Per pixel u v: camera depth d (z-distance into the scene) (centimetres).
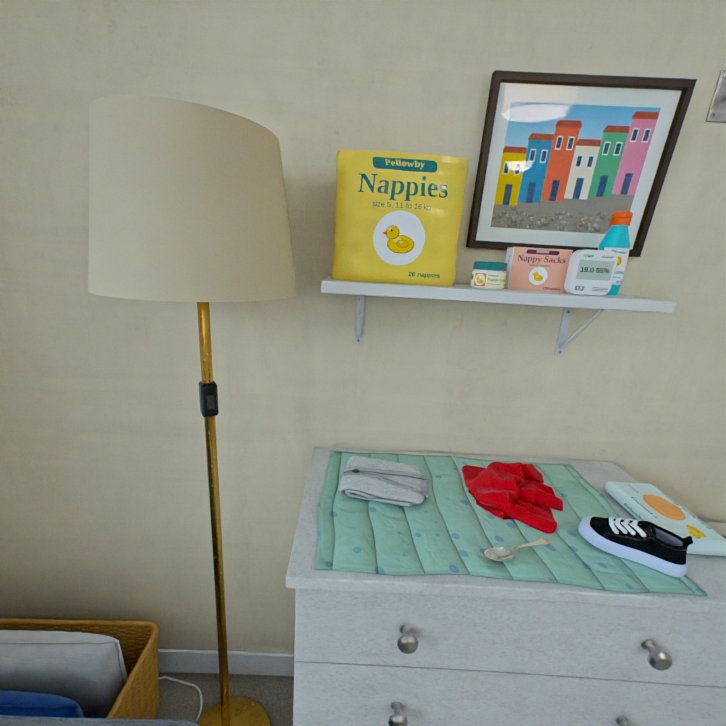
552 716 66.8
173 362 92.5
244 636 118.3
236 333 90.4
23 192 81.6
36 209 82.6
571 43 73.5
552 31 73.0
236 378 93.7
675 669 63.4
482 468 89.8
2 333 90.6
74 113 77.3
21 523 106.3
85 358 92.3
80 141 78.7
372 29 72.9
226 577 111.7
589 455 99.4
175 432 98.0
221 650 92.2
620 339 90.3
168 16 72.6
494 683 64.7
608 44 73.6
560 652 62.6
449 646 62.4
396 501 74.2
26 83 75.9
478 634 61.7
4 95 76.5
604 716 66.7
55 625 106.1
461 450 99.1
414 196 67.6
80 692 89.7
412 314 88.9
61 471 101.5
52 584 112.5
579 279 70.6
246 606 114.8
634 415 96.0
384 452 96.3
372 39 73.4
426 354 91.7
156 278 51.1
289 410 96.1
